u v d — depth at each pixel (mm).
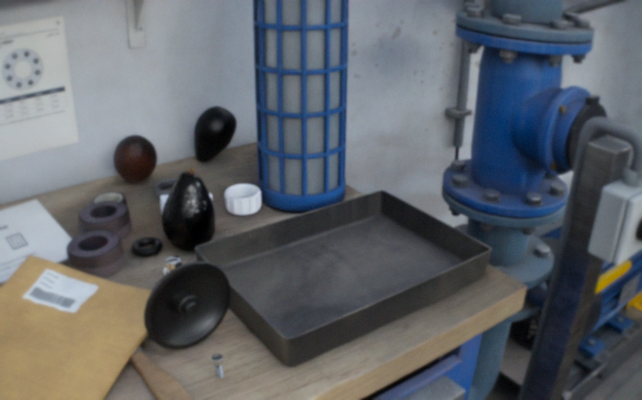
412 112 1325
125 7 866
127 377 513
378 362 541
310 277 669
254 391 504
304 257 709
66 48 834
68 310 591
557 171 852
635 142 597
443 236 718
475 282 664
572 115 788
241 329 585
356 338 572
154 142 987
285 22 708
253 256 707
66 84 856
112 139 939
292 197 807
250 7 994
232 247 686
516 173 898
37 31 797
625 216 598
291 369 532
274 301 626
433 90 1339
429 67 1303
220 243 674
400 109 1299
